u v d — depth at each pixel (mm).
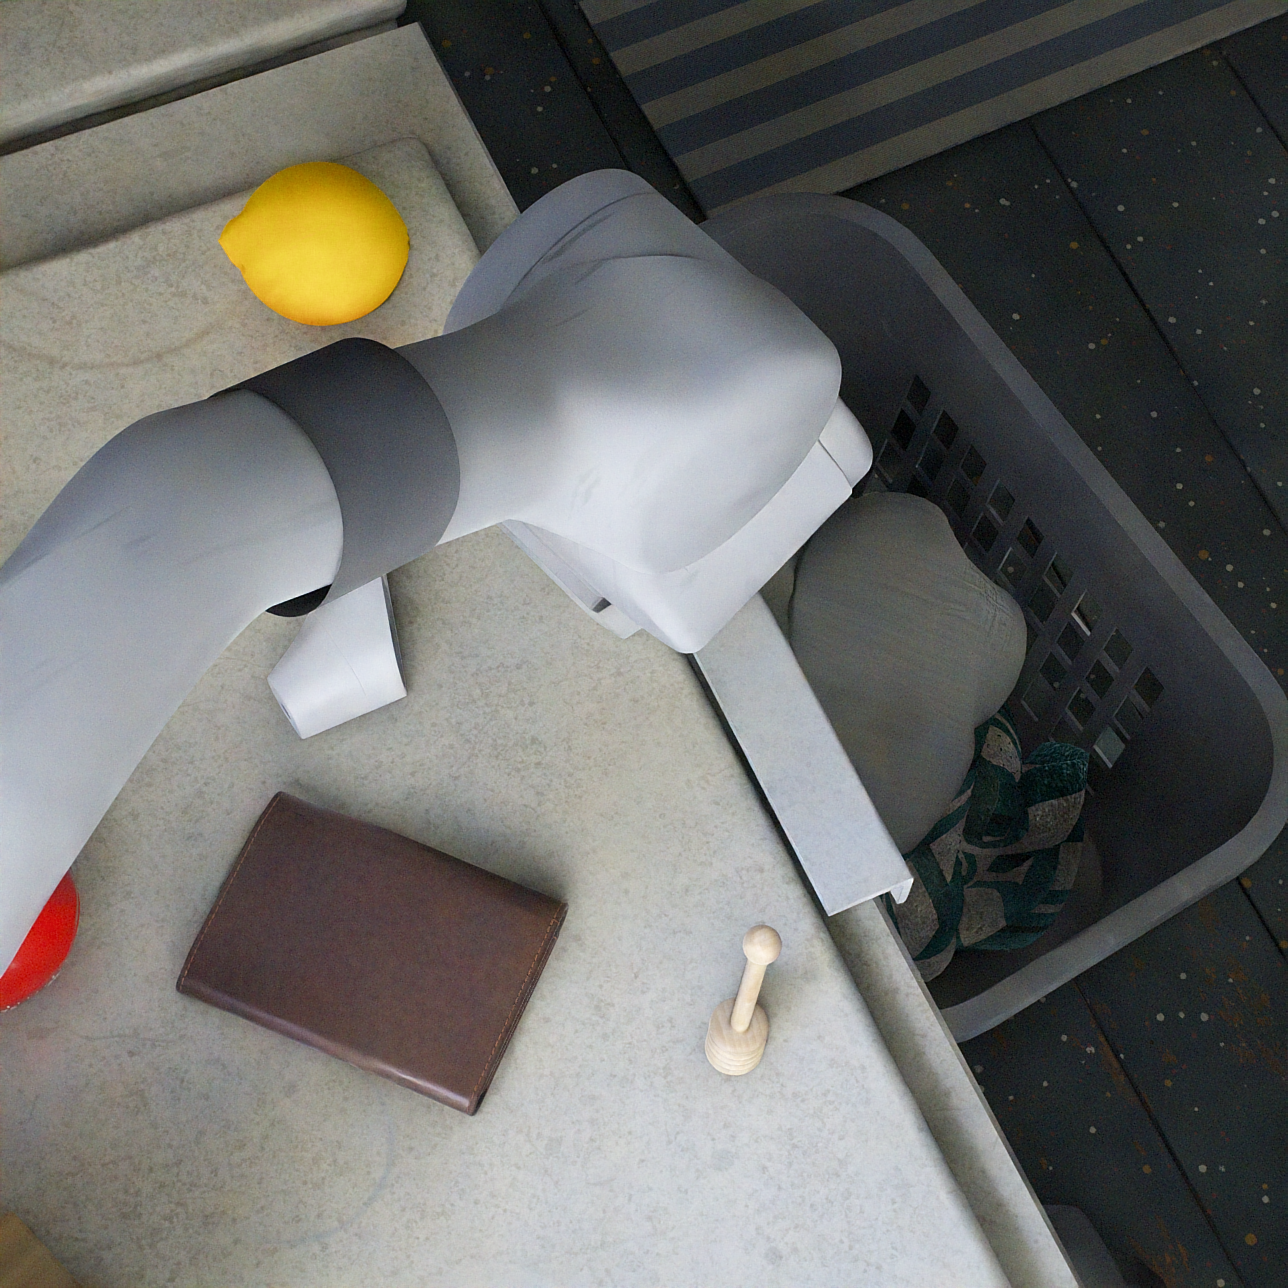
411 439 514
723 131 2272
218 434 488
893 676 1792
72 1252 907
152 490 473
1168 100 2317
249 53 1166
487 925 946
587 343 567
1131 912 1698
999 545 1954
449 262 1087
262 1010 931
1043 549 1909
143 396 1053
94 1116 928
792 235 1936
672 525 590
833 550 1819
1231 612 2104
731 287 587
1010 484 1910
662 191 2252
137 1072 935
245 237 1031
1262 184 2282
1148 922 1696
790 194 1926
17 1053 936
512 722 999
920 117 2288
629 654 1014
